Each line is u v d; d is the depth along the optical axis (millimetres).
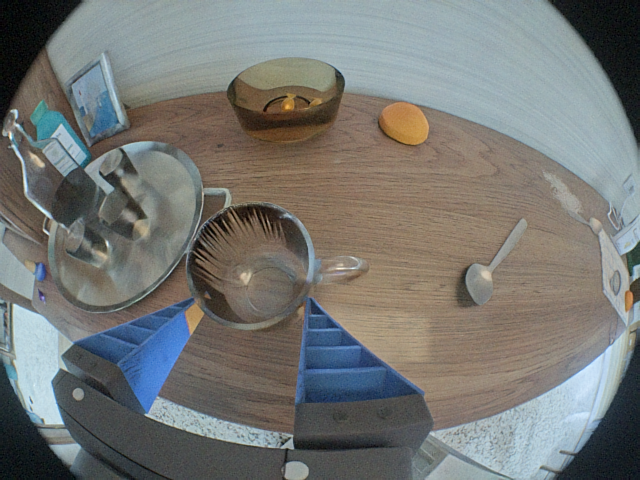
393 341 209
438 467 162
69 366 51
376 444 51
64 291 201
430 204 264
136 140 310
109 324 202
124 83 294
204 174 276
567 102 192
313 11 217
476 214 261
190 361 197
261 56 294
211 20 219
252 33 252
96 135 305
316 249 242
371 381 78
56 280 204
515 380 182
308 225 251
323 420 54
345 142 296
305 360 90
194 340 205
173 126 316
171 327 106
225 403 183
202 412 177
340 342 109
